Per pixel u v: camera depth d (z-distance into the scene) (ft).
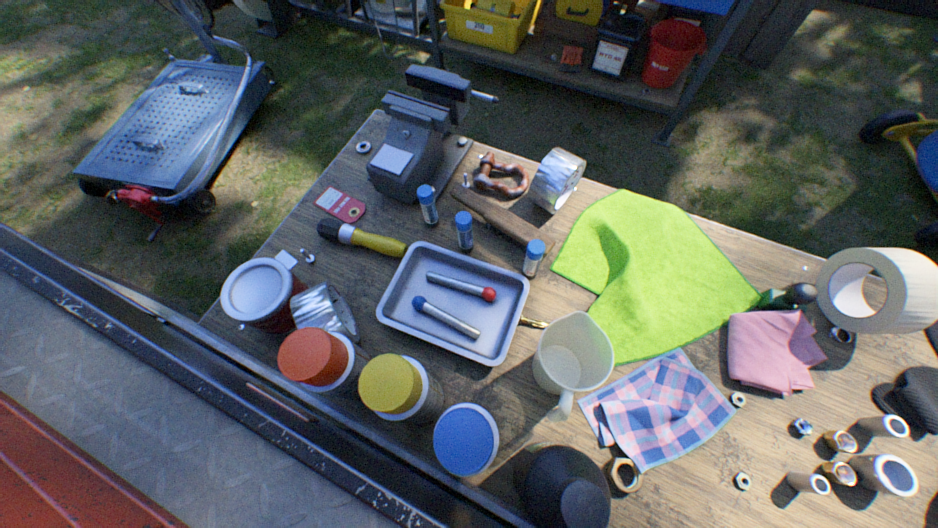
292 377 1.087
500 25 5.476
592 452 1.539
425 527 0.929
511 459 1.539
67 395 1.154
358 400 1.570
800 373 1.619
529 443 1.564
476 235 2.045
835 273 1.709
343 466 1.000
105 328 1.209
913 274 1.427
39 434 1.054
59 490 0.853
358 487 0.974
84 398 1.148
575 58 5.625
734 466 1.496
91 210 5.522
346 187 2.237
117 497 0.959
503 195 2.163
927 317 1.434
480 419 1.013
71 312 1.243
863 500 1.428
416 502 0.980
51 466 0.948
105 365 1.193
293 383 1.612
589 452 1.540
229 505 1.002
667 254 1.935
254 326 1.673
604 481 1.036
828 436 1.498
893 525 1.389
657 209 2.065
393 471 1.183
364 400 1.050
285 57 7.063
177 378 1.125
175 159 5.171
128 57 7.206
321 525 0.973
